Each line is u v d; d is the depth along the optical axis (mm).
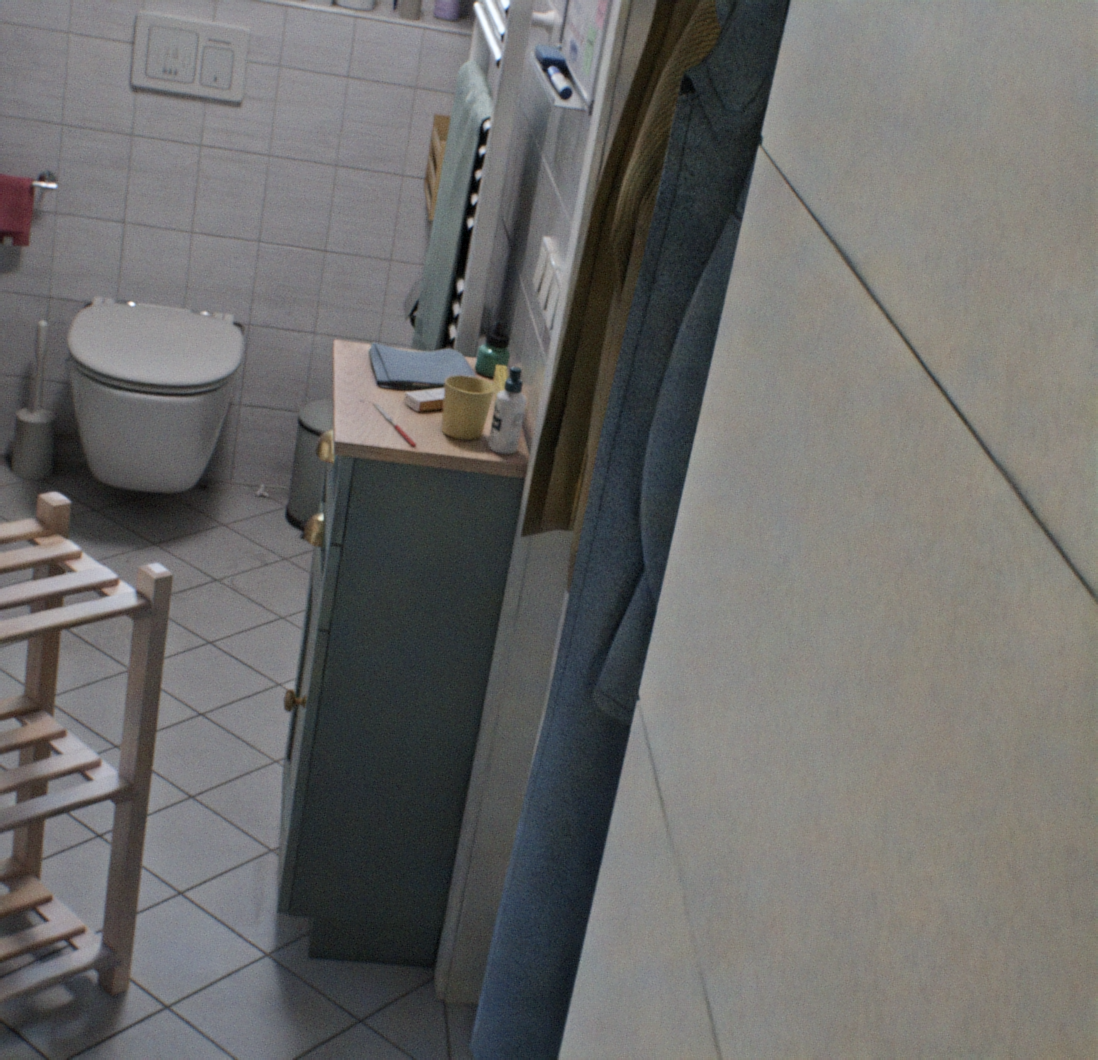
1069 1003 525
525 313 2993
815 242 904
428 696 2850
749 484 970
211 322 4311
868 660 740
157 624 2623
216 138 4311
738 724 928
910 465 721
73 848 3180
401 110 4331
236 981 2942
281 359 4540
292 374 4558
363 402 2816
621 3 2392
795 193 958
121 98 4252
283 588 4187
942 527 677
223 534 4382
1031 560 593
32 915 3000
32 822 2604
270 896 3156
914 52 786
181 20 4184
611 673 1814
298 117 4312
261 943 3038
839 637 782
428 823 2941
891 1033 660
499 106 3012
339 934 3012
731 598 977
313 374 4564
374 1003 2952
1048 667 569
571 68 2764
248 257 4430
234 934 3047
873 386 781
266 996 2922
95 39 4194
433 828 2946
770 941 824
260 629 3996
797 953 782
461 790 2924
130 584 4076
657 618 1158
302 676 3203
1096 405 560
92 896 3071
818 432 855
